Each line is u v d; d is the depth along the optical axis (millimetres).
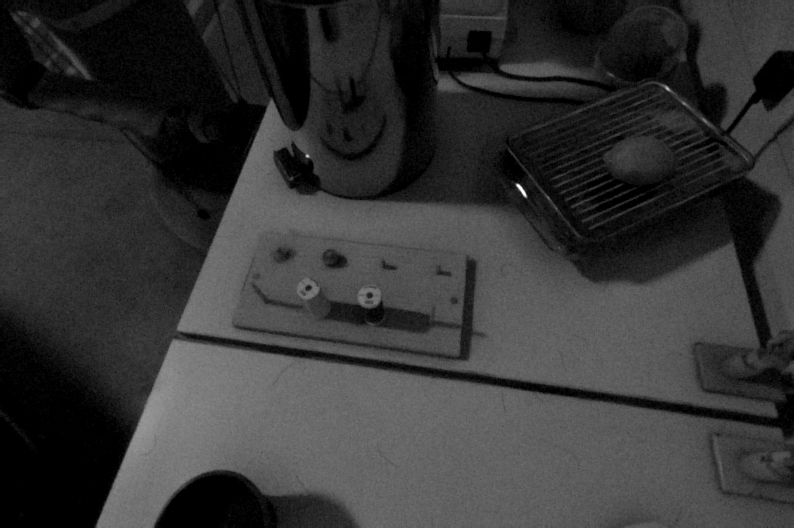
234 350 474
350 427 429
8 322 1333
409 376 449
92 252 1440
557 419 421
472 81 658
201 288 514
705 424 411
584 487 392
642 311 468
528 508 387
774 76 442
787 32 475
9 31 842
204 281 518
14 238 1487
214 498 378
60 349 1280
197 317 496
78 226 1495
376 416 432
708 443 404
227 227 554
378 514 392
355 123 444
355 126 448
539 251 511
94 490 1092
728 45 645
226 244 541
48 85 952
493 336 465
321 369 458
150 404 451
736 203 588
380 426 428
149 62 1099
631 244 508
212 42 1952
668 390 428
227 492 383
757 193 550
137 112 925
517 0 750
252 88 1786
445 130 612
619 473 396
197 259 1402
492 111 625
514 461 406
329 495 401
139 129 948
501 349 457
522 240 519
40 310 1347
